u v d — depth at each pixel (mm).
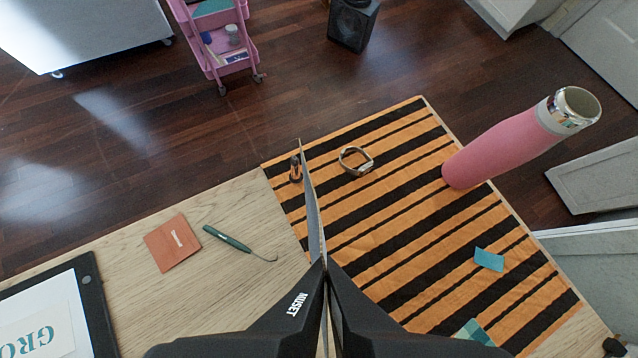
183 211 404
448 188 454
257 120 1506
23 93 1447
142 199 1291
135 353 334
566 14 1862
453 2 2031
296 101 1576
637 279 478
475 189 458
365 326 65
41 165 1311
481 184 462
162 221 396
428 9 1978
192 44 1491
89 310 340
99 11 1272
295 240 402
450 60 1804
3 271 1131
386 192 441
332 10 1568
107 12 1292
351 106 1596
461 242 421
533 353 372
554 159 1576
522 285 404
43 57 1324
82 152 1352
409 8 1964
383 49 1790
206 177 1358
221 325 353
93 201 1268
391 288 387
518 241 430
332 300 91
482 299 392
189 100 1518
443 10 1988
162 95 1515
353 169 452
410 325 371
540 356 371
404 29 1878
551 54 1908
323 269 103
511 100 1718
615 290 518
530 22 1860
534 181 1509
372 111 1595
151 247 380
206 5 1196
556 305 397
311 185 153
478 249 417
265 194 424
